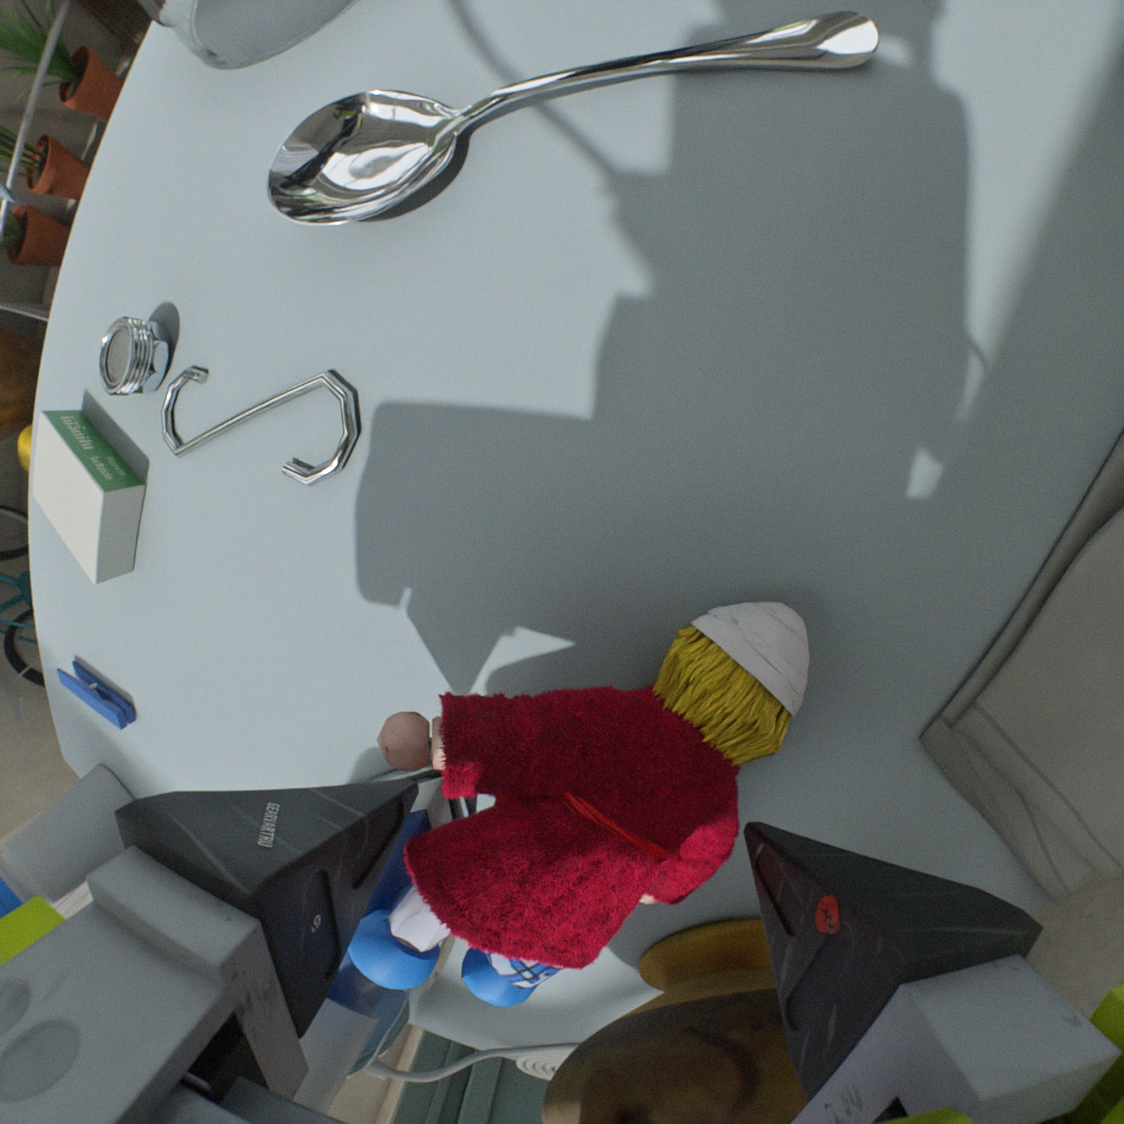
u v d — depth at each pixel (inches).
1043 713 3.18
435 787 4.18
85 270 3.83
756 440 3.49
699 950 4.80
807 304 3.08
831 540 3.60
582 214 3.16
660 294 3.28
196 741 5.71
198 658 5.13
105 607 5.40
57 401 4.54
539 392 3.65
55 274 35.83
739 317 3.23
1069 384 2.60
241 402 4.04
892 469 3.33
